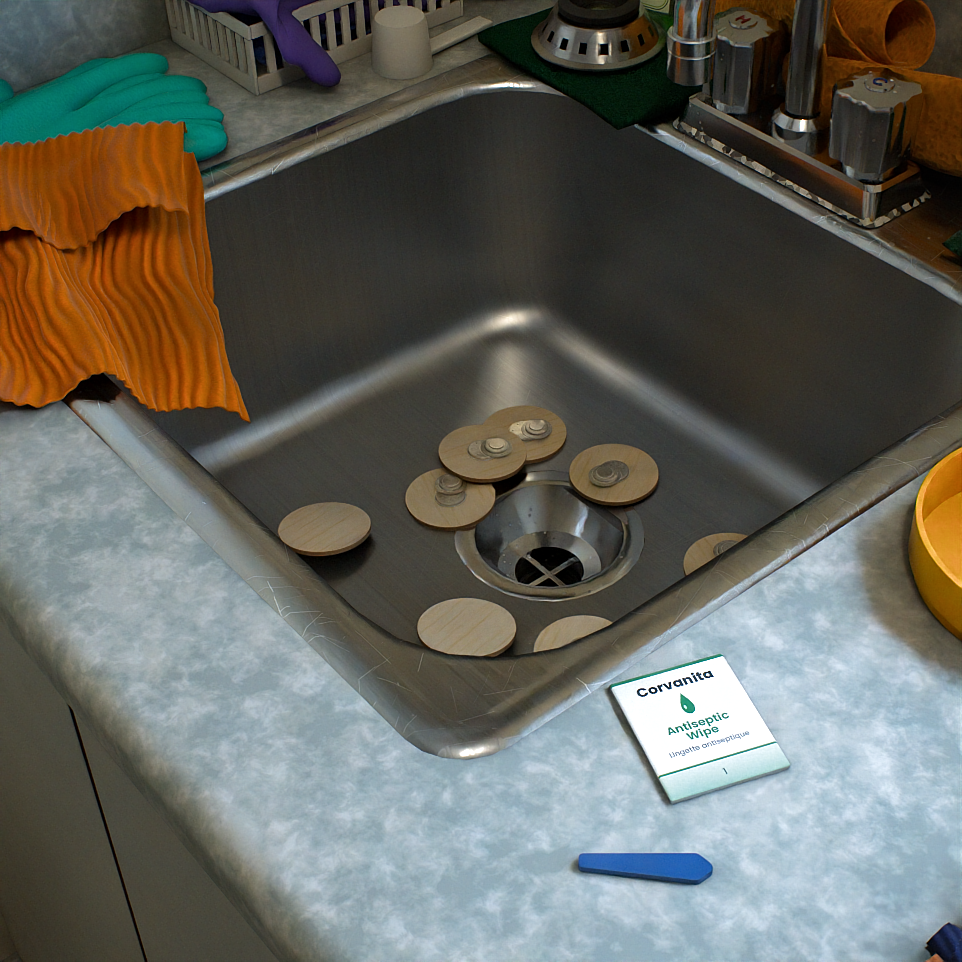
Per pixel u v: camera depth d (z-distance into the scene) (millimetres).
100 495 756
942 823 603
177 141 939
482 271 1120
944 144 896
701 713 642
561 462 1038
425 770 629
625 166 1027
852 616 683
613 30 1017
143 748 647
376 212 1041
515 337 1130
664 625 677
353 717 650
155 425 791
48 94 1003
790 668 662
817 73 911
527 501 1026
